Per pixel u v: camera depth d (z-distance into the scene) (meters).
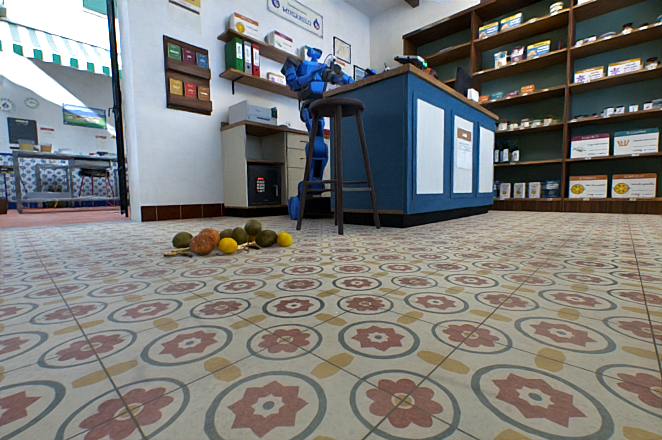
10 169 5.626
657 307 0.571
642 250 1.098
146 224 2.370
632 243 1.241
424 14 4.184
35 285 0.770
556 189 3.105
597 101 3.027
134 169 2.641
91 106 6.830
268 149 3.340
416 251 1.131
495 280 0.751
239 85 3.216
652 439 0.272
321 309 0.578
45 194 4.439
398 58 1.912
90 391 0.347
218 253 1.148
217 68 3.037
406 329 0.489
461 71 2.765
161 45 2.667
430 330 0.484
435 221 2.185
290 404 0.319
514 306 0.581
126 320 0.542
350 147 2.077
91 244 1.415
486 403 0.317
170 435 0.281
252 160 2.884
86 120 6.768
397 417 0.299
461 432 0.280
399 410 0.308
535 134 3.387
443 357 0.405
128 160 2.748
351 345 0.440
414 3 4.175
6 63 5.896
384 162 1.898
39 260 1.074
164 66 2.687
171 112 2.743
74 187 6.660
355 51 4.575
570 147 3.188
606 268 0.854
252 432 0.283
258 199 2.985
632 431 0.281
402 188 1.823
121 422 0.299
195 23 2.866
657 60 2.747
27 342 0.468
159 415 0.307
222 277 0.813
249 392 0.339
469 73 3.818
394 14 4.493
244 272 0.861
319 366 0.388
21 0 6.015
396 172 1.844
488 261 0.955
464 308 0.574
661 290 0.665
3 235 1.810
